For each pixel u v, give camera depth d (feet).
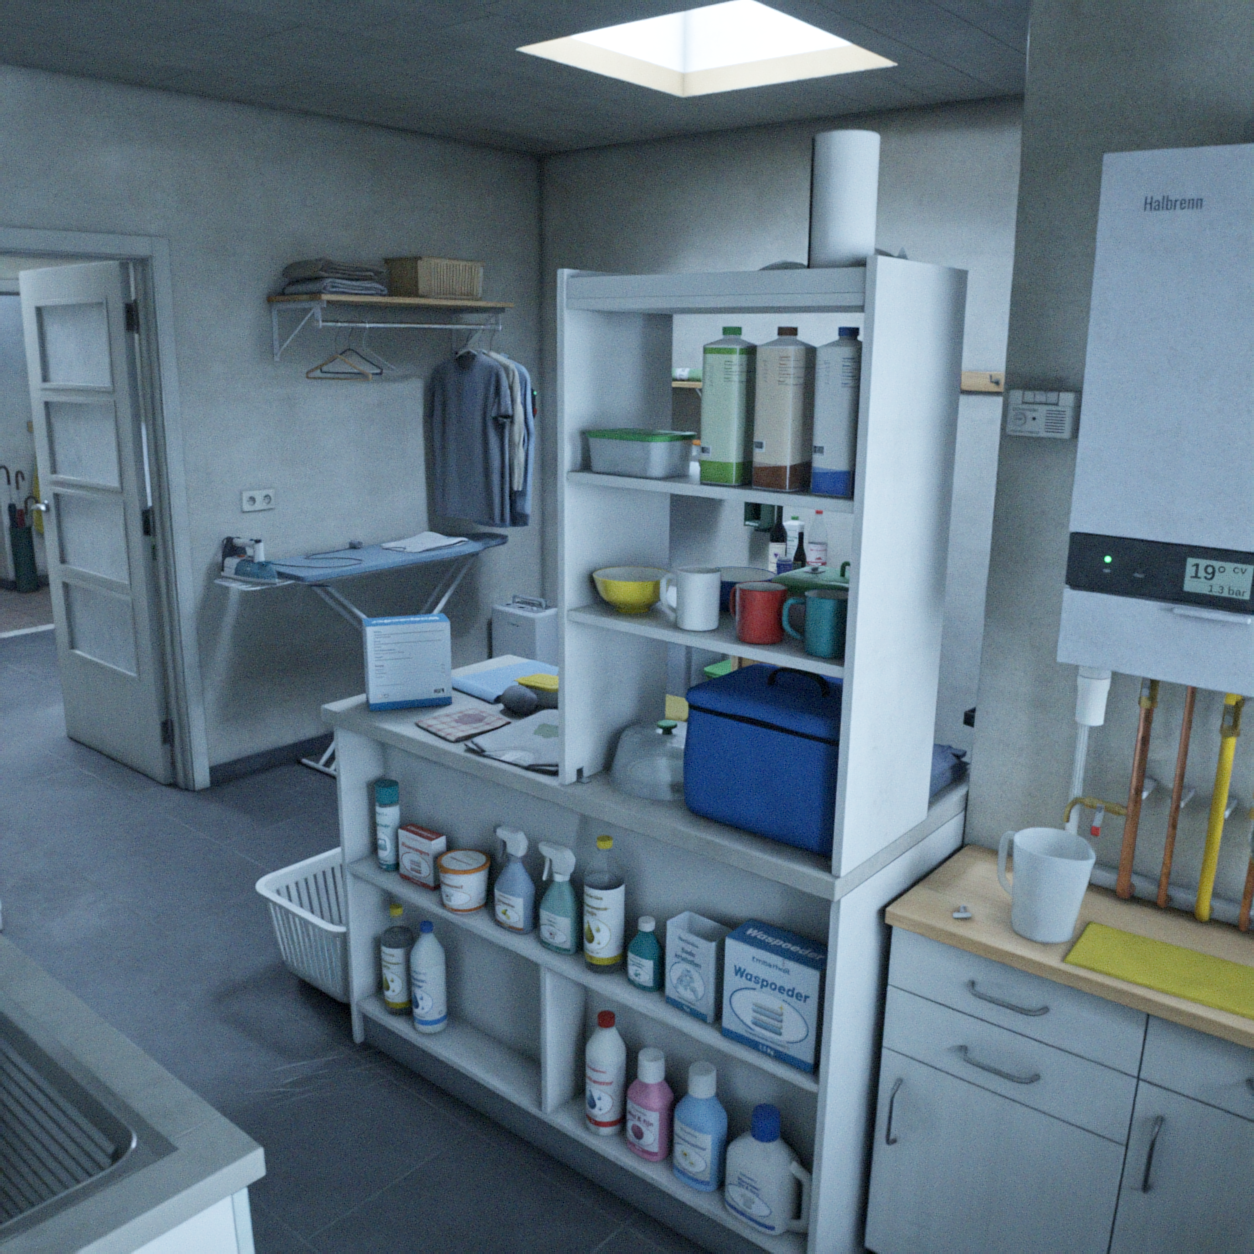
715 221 15.664
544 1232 7.327
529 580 18.851
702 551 16.844
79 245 12.321
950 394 5.991
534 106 13.857
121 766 15.403
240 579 13.902
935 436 5.930
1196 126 5.587
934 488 6.022
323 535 15.547
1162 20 5.590
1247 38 5.364
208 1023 9.562
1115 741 6.432
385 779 8.825
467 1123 8.383
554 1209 7.534
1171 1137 5.506
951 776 7.247
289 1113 8.444
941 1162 6.412
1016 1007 5.817
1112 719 6.421
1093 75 5.853
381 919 9.322
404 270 15.106
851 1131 6.607
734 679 6.685
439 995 8.787
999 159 13.031
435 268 15.018
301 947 9.833
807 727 6.021
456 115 14.425
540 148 16.829
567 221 17.357
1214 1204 5.418
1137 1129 5.614
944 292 5.747
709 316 16.015
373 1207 7.514
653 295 6.035
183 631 14.104
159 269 13.080
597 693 7.228
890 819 6.280
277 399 14.639
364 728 8.325
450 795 8.586
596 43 12.002
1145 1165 5.500
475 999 8.857
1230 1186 5.352
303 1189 7.661
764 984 6.484
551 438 18.386
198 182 13.300
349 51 11.230
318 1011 9.784
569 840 7.828
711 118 14.467
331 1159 7.964
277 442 14.746
